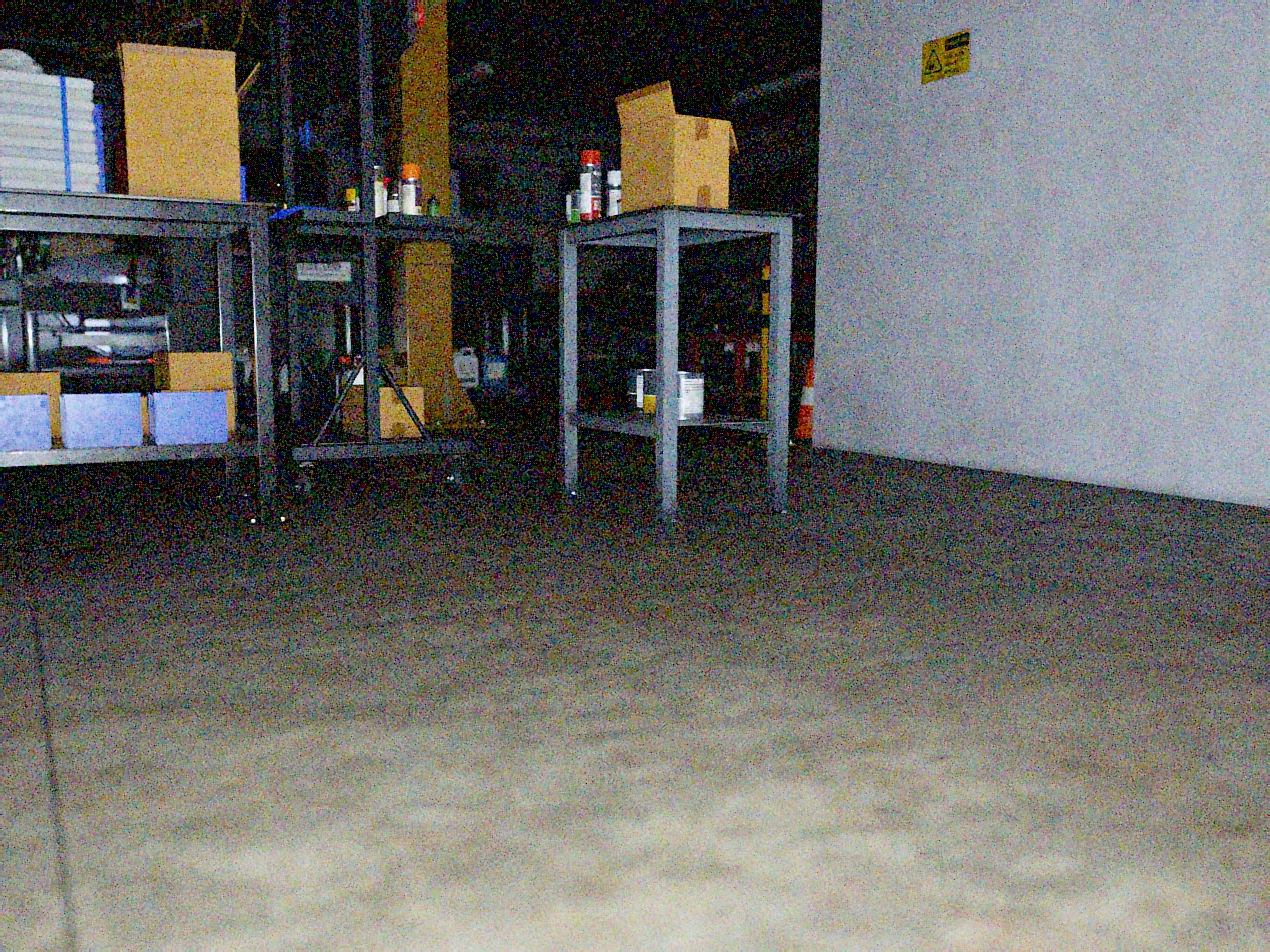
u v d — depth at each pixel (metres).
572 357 4.080
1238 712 1.745
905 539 3.252
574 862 1.236
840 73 5.727
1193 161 4.069
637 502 3.971
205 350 7.563
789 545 3.150
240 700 1.784
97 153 3.461
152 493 4.153
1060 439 4.651
